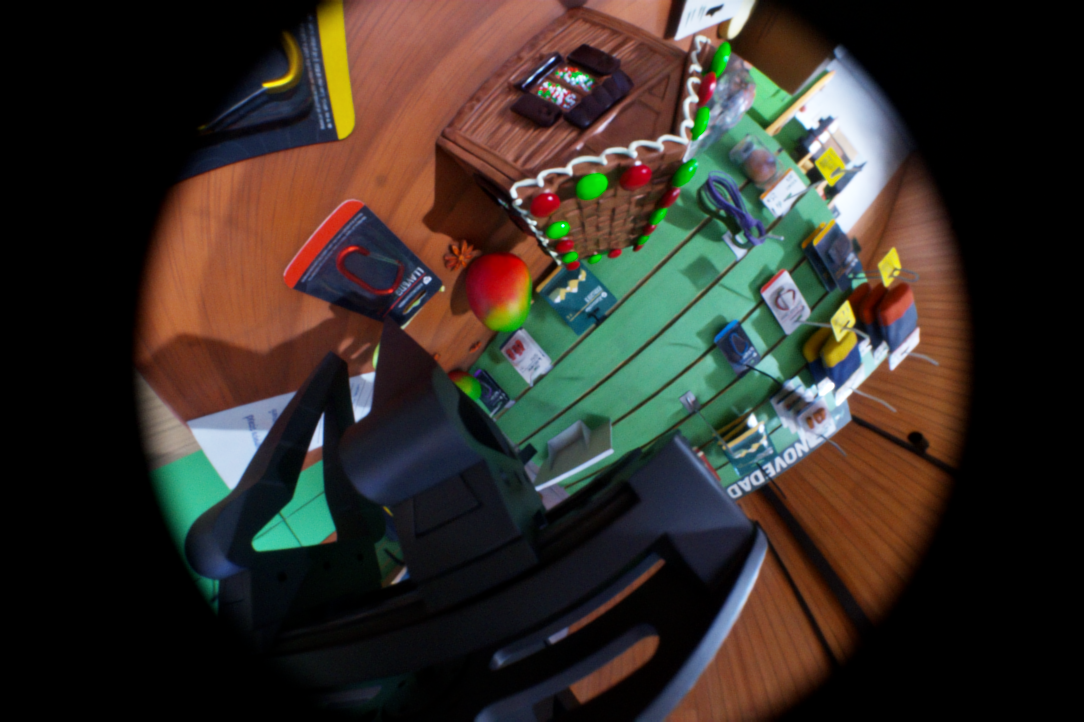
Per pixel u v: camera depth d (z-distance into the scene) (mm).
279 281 55
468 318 281
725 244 273
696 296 315
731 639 484
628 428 417
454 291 203
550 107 52
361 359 153
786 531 813
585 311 345
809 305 238
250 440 74
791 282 233
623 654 689
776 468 330
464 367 452
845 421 244
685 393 362
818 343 221
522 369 404
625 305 359
